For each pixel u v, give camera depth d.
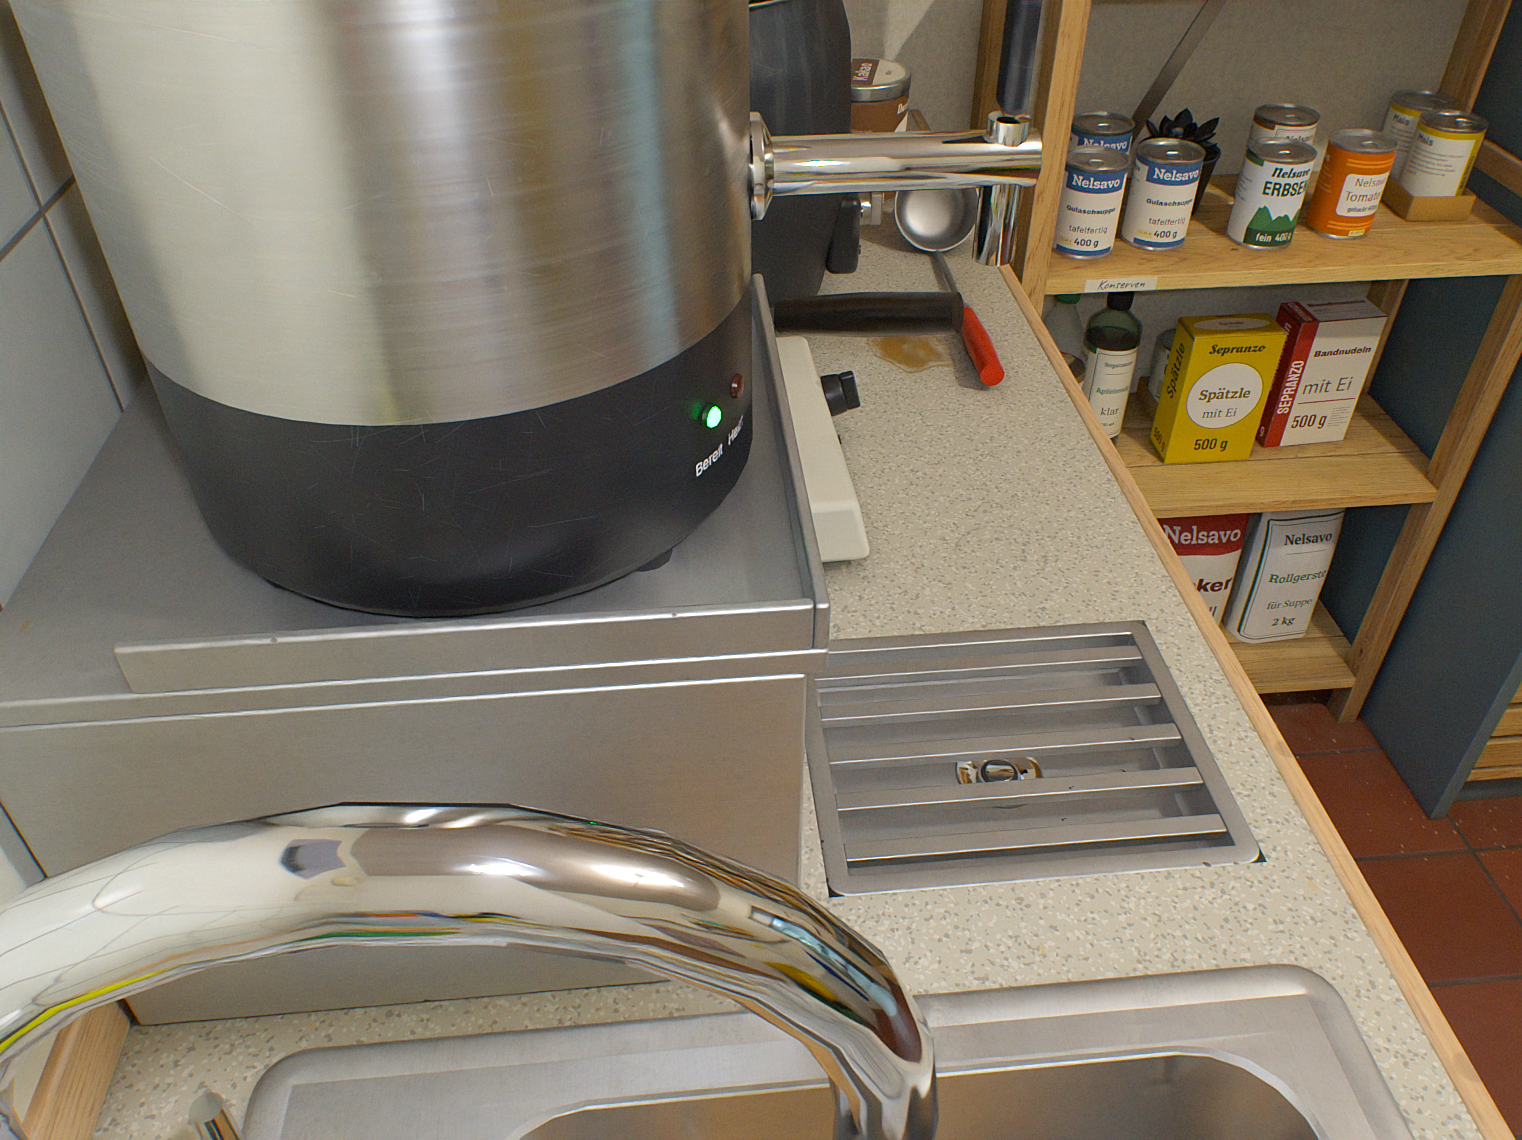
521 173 0.341
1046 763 0.707
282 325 0.360
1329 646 1.912
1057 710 0.712
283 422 0.384
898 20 1.460
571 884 0.189
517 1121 0.511
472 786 0.465
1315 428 1.702
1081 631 0.755
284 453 0.393
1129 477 0.887
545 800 0.474
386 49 0.310
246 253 0.346
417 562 0.415
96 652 0.436
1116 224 1.401
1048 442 0.925
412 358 0.365
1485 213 1.516
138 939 0.182
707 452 0.455
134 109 0.328
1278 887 0.606
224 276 0.354
